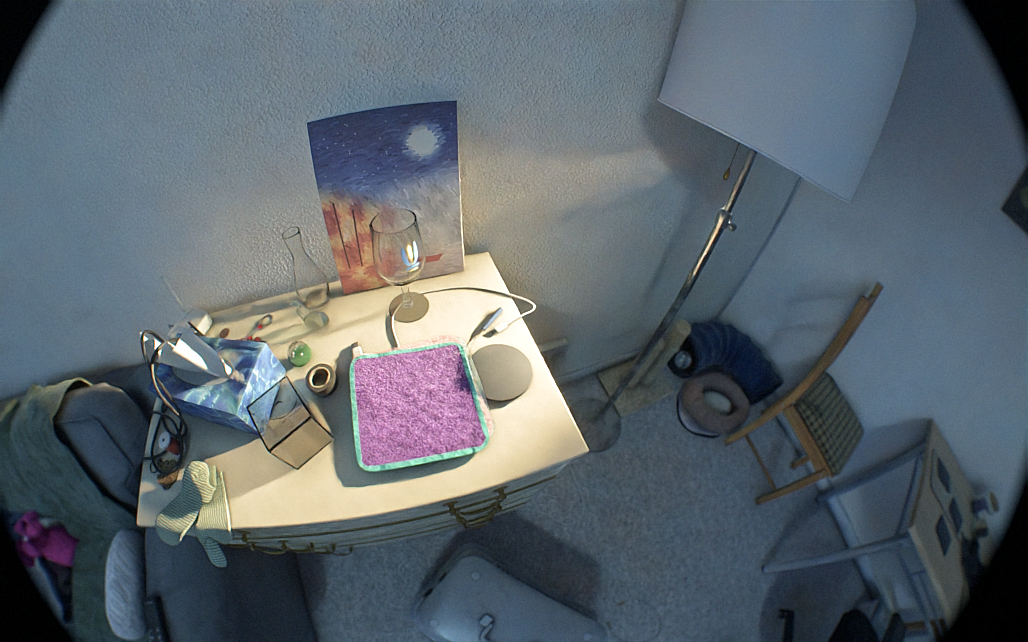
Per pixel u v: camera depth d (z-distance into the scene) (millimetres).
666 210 808
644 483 1059
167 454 272
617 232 805
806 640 410
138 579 182
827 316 946
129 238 300
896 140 449
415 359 460
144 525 182
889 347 638
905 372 559
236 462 306
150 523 188
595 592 763
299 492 305
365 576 741
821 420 722
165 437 258
